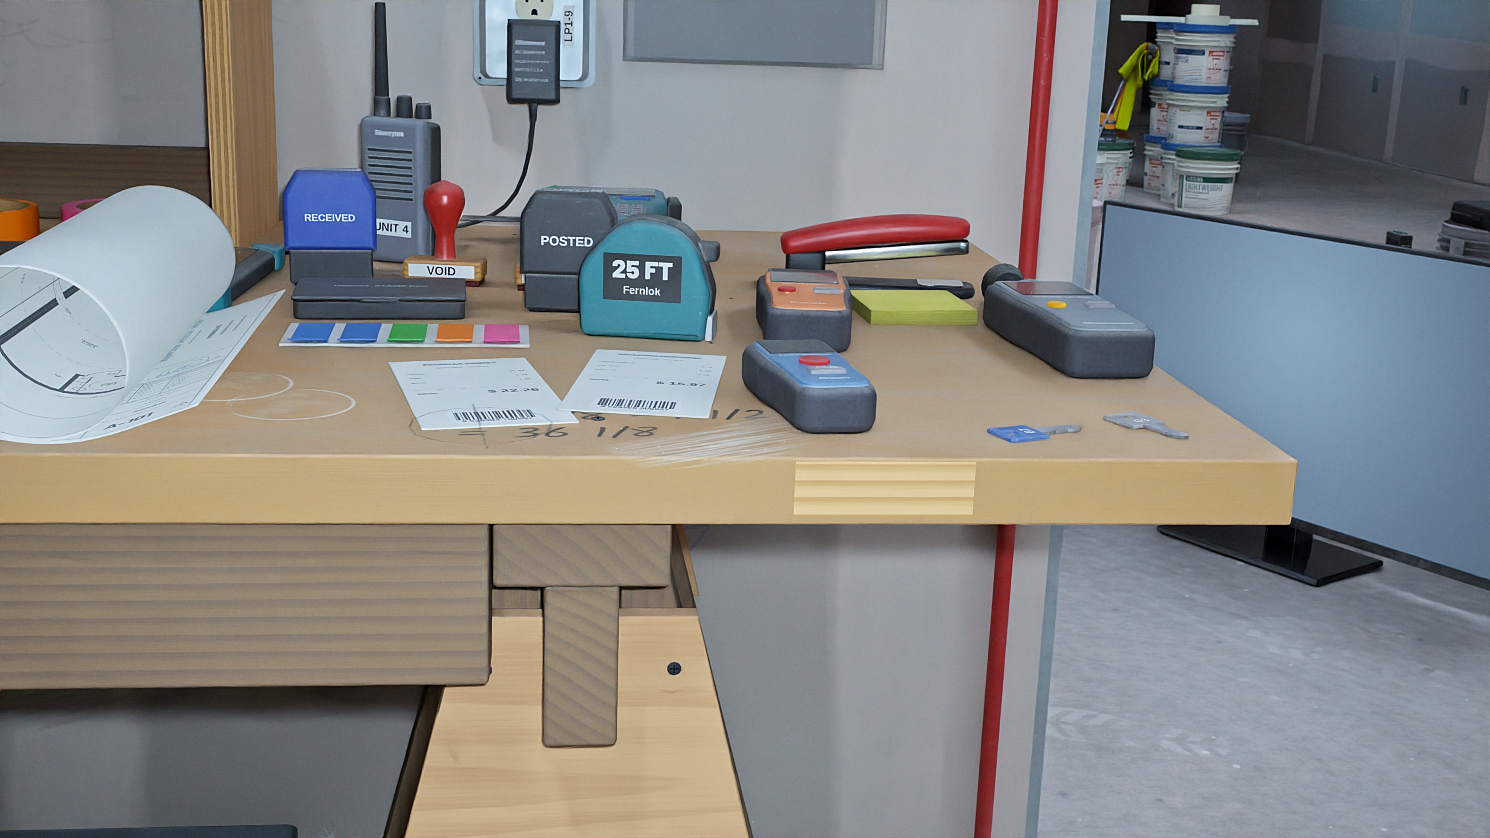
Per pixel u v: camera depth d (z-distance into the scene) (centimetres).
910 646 167.4
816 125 153.3
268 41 143.3
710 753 91.1
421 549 82.2
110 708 160.1
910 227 123.5
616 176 152.5
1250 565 312.8
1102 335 99.8
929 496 83.0
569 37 143.6
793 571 164.2
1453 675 265.2
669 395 92.4
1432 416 289.9
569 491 81.0
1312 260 305.0
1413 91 1069.4
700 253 106.0
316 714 162.6
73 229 87.8
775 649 166.0
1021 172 156.4
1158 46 876.8
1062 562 310.4
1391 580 307.7
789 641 166.0
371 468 79.6
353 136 149.1
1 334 87.6
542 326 109.6
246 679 82.9
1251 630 280.7
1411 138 1071.2
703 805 91.9
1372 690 258.2
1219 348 323.8
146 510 79.0
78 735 160.4
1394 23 1094.7
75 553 80.3
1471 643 278.8
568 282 113.5
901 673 168.1
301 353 99.4
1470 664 269.9
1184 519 84.9
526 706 89.3
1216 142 841.2
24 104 145.4
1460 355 284.4
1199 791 223.2
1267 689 257.0
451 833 90.6
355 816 165.7
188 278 93.8
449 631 83.4
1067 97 155.0
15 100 145.2
